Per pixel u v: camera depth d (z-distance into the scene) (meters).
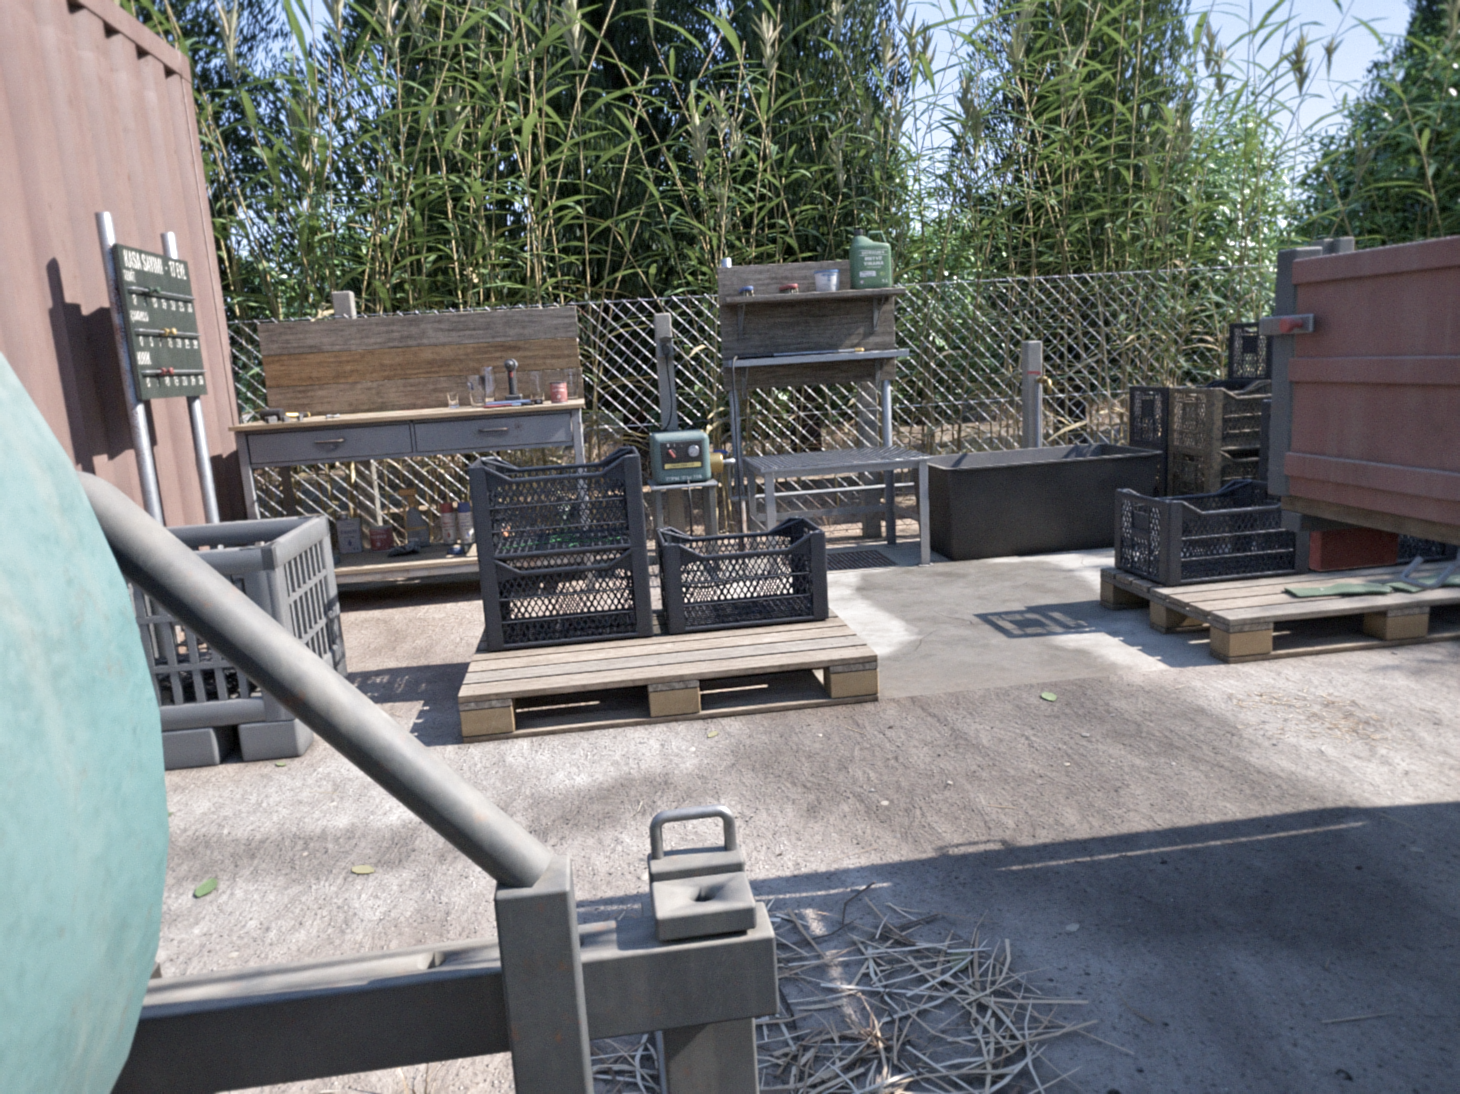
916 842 2.125
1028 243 8.712
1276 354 1.766
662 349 5.013
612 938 0.905
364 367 4.908
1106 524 4.880
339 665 3.310
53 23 3.433
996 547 4.832
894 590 4.330
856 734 2.737
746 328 5.135
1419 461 1.484
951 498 4.745
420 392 4.962
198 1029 0.841
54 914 0.446
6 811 0.412
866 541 5.470
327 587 3.259
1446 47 8.069
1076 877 1.948
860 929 1.819
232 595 0.747
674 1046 0.974
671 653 3.103
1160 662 3.177
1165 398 5.092
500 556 3.179
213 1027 0.842
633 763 2.633
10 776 0.418
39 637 0.455
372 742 0.768
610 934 0.912
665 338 4.975
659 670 2.940
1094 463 4.796
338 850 2.253
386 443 4.428
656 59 7.986
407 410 4.892
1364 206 8.339
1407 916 1.757
